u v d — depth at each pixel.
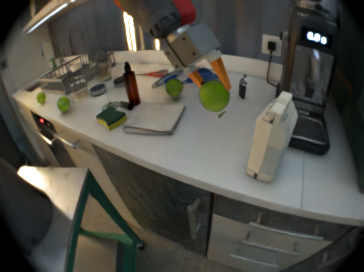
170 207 0.587
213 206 0.500
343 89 0.437
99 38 1.051
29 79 1.240
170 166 0.410
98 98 0.709
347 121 0.388
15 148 1.361
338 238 0.328
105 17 0.924
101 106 0.651
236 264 0.758
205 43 0.288
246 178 0.369
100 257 0.708
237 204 0.406
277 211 0.359
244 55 0.755
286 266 0.559
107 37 1.019
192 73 0.372
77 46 1.192
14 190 0.290
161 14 0.266
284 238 0.418
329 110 0.552
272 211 0.366
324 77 0.377
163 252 1.020
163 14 0.266
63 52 1.322
